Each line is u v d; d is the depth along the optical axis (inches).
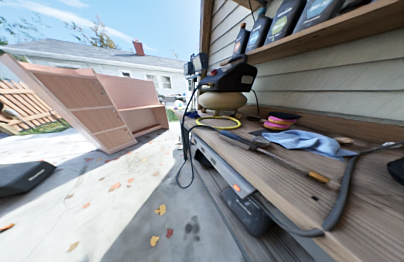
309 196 6.00
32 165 33.90
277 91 23.14
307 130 17.74
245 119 24.02
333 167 8.57
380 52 12.05
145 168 42.82
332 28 11.06
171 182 36.66
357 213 5.20
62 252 20.19
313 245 6.00
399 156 10.59
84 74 38.50
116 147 52.14
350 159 9.54
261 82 25.67
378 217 5.06
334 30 11.38
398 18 9.39
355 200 5.86
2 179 28.31
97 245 21.26
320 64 16.31
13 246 20.73
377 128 13.06
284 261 15.17
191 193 32.92
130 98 54.14
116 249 20.79
